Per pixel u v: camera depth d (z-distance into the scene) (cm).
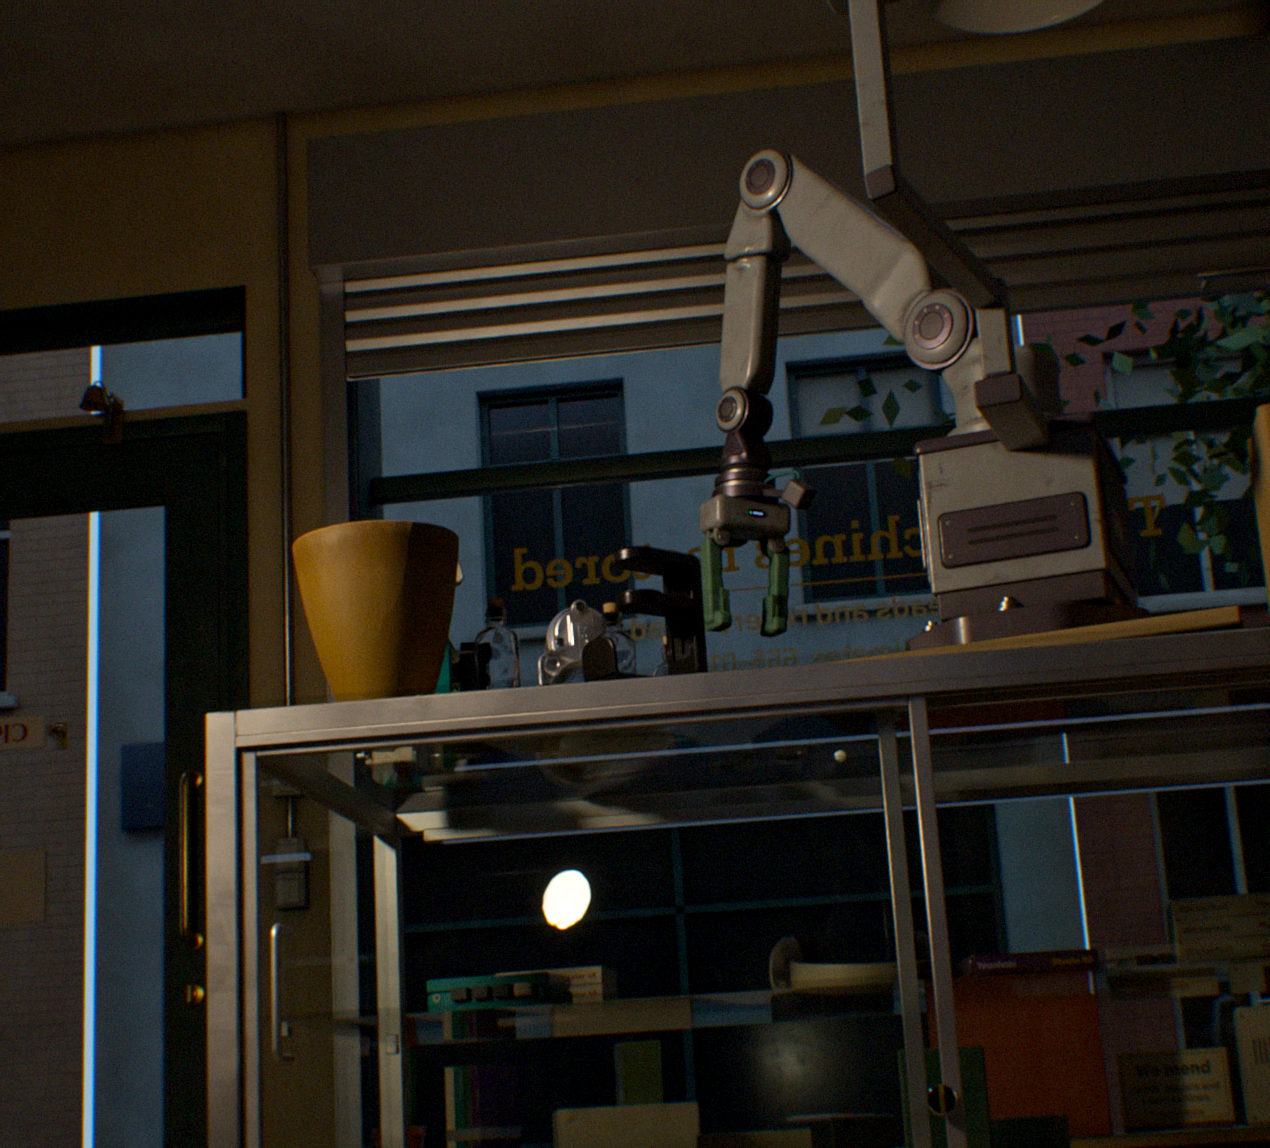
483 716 168.0
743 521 211.6
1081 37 457.7
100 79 455.9
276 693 443.5
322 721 169.4
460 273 452.7
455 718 168.2
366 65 456.5
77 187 478.9
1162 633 166.4
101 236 475.1
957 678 164.1
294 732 169.6
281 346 460.3
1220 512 831.3
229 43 444.3
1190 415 444.6
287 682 441.1
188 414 461.7
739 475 212.3
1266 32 452.8
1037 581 181.6
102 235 475.1
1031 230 439.0
